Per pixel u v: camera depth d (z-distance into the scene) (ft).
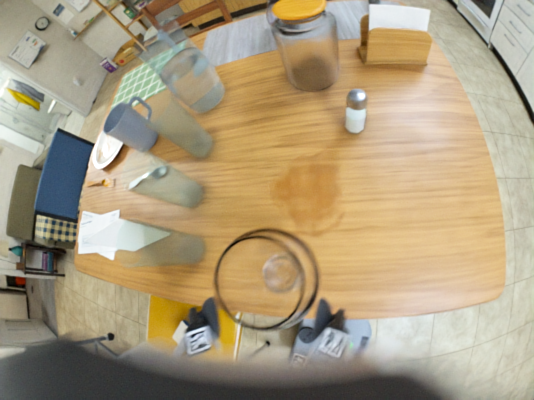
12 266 4.135
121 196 1.609
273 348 3.174
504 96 2.396
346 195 1.038
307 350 2.549
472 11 2.234
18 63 3.306
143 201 1.495
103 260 1.543
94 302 4.863
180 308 2.161
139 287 1.343
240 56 1.521
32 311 7.187
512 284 1.900
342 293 0.942
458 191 0.835
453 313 2.330
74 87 6.666
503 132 2.404
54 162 2.276
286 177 1.160
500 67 2.420
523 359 1.154
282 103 1.281
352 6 1.308
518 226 2.053
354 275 0.943
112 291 4.651
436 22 3.289
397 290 0.857
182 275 1.244
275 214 1.138
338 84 1.185
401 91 1.040
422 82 1.001
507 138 2.350
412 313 0.804
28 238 4.456
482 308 2.109
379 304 0.871
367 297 0.899
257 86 1.382
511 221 2.152
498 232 0.697
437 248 0.828
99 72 7.856
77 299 5.230
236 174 1.270
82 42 6.276
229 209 1.234
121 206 1.582
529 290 1.624
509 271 1.997
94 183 1.768
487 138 2.572
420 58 0.967
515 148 2.239
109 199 1.669
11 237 4.272
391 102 1.050
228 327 1.961
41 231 4.433
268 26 1.527
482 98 2.671
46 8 3.123
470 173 0.820
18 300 6.862
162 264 1.312
